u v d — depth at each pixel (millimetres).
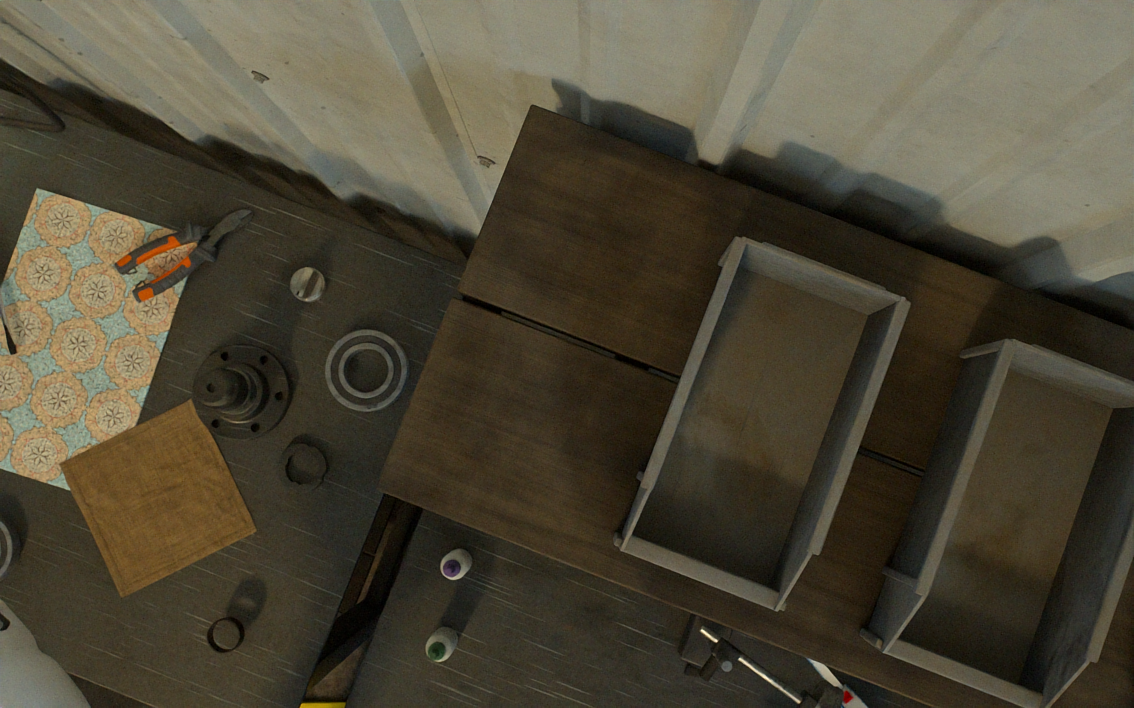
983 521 676
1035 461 679
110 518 1489
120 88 1336
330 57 873
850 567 677
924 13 452
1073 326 690
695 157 720
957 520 676
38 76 1542
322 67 931
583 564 677
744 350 685
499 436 684
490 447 684
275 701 1471
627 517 680
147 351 1506
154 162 1534
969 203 642
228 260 1522
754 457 679
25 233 1520
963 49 461
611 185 698
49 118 1453
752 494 677
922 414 686
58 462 1493
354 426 1502
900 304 616
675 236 695
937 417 685
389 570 2146
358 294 1518
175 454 1498
